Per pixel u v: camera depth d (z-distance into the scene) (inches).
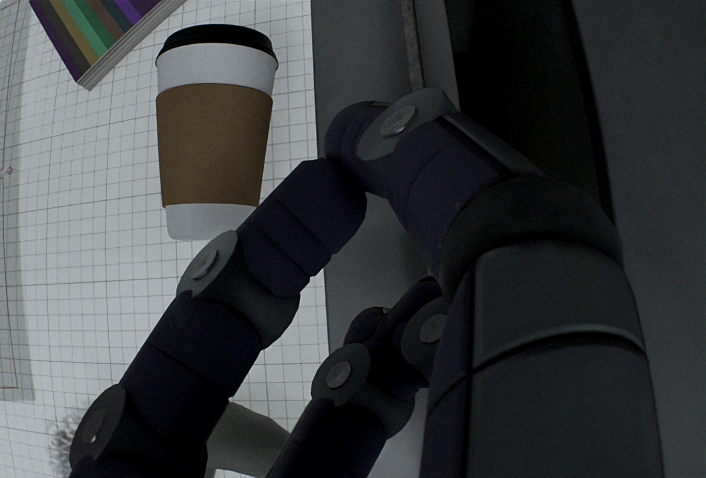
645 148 12.15
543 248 2.03
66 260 12.39
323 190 4.29
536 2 17.99
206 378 3.89
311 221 4.26
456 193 2.66
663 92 12.22
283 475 4.63
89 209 12.45
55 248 12.49
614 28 12.62
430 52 11.62
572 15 13.11
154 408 3.65
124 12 12.25
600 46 12.62
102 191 12.45
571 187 2.36
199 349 3.90
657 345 11.52
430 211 2.79
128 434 3.46
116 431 3.40
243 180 10.19
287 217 4.26
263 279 4.24
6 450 12.08
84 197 12.52
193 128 9.74
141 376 3.77
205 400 3.85
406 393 5.11
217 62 9.74
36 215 12.72
